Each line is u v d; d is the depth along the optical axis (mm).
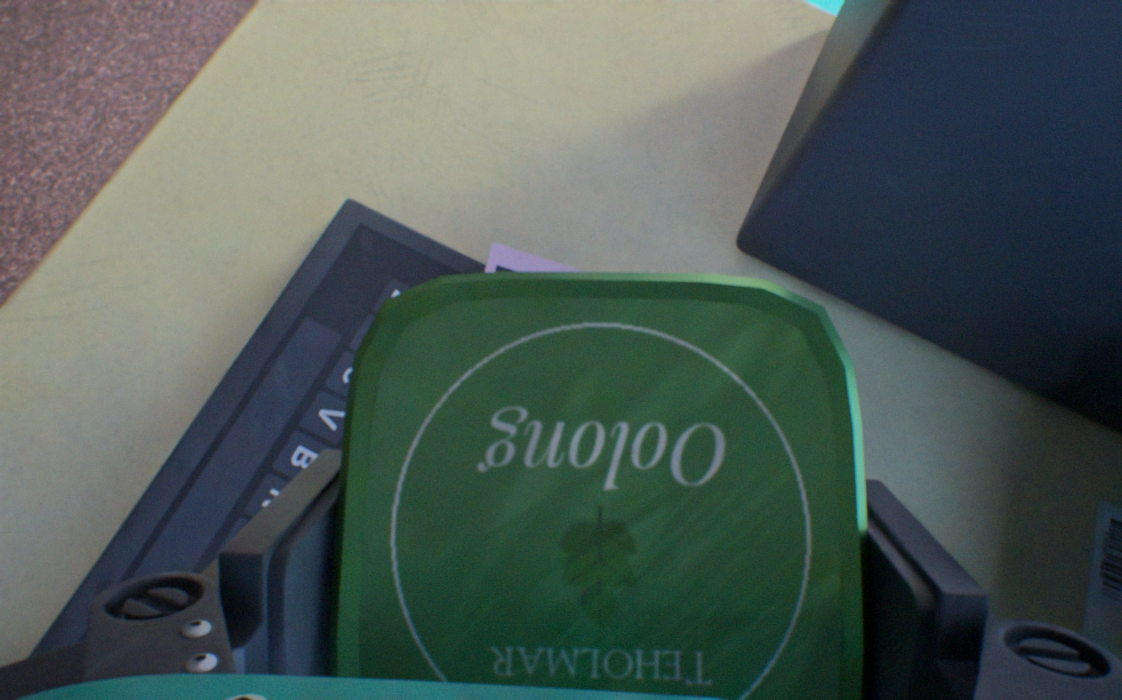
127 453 343
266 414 339
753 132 438
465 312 115
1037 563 375
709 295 115
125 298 365
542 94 430
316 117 408
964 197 306
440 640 108
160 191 385
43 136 1365
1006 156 282
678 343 114
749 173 429
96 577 311
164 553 317
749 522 110
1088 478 393
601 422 112
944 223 322
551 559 110
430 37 433
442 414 113
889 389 396
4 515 330
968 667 93
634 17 454
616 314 115
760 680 107
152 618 87
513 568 109
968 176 297
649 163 423
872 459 383
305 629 105
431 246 375
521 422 113
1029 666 84
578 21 449
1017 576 372
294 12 428
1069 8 231
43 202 1327
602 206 411
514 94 427
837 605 108
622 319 115
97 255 371
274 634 98
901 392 396
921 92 275
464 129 417
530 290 115
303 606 103
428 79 424
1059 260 312
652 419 112
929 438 390
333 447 338
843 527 109
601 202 412
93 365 354
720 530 110
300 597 102
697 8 462
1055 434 399
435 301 115
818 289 410
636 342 114
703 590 109
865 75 279
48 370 351
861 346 402
